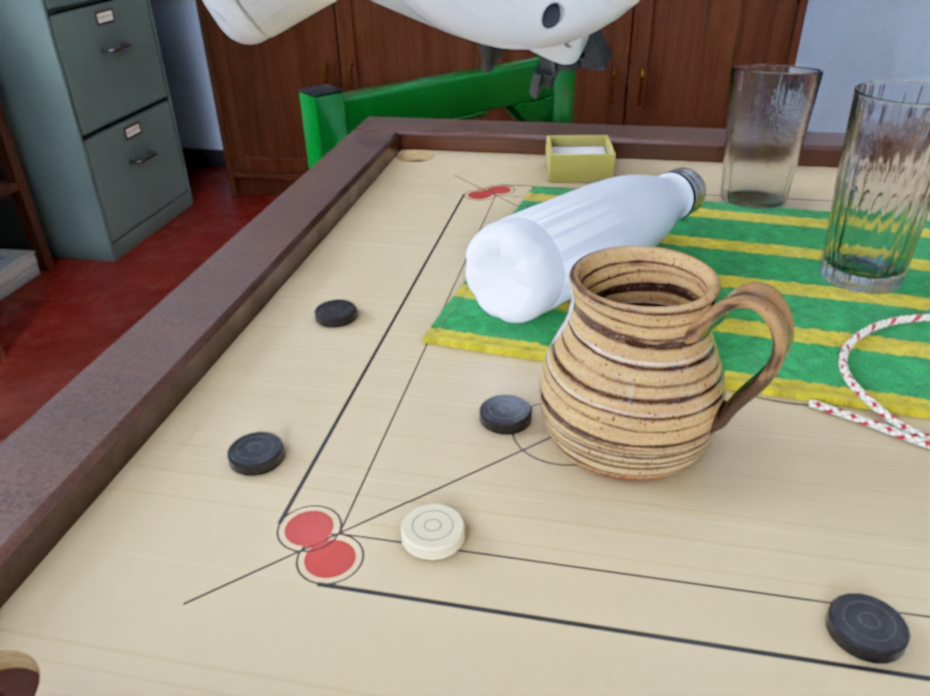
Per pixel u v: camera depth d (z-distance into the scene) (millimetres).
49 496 371
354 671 310
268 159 2569
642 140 842
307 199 706
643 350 367
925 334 513
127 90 2215
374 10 2253
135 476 415
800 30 2046
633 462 387
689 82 2179
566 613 332
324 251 660
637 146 844
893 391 459
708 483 400
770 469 408
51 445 404
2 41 1935
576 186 782
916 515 377
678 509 384
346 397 474
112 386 450
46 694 304
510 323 539
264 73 2422
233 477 413
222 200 2638
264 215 675
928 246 631
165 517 388
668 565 354
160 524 384
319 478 410
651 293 422
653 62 2171
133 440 428
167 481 411
